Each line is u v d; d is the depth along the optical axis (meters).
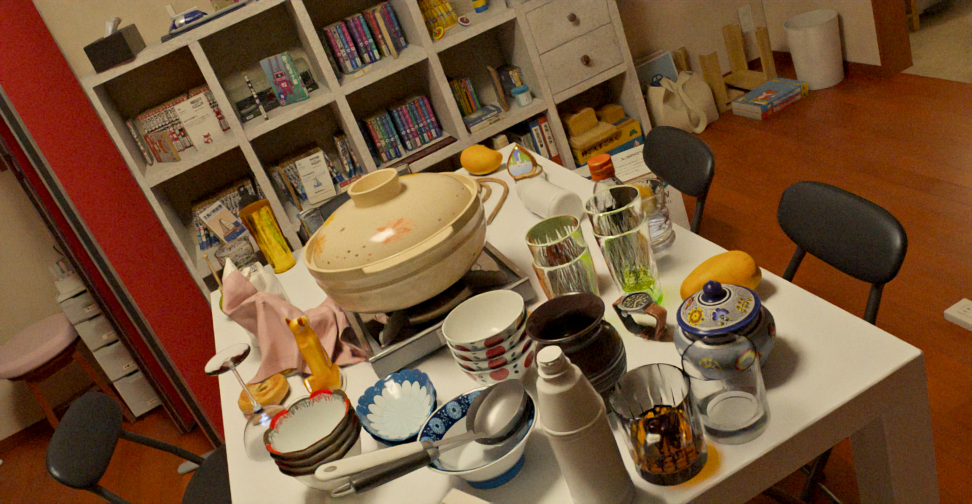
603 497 0.806
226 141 2.759
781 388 0.896
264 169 3.117
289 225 2.927
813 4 3.371
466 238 1.186
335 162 3.214
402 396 1.120
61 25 2.738
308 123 3.129
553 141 3.232
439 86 2.963
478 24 2.937
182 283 2.690
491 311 1.104
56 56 2.396
